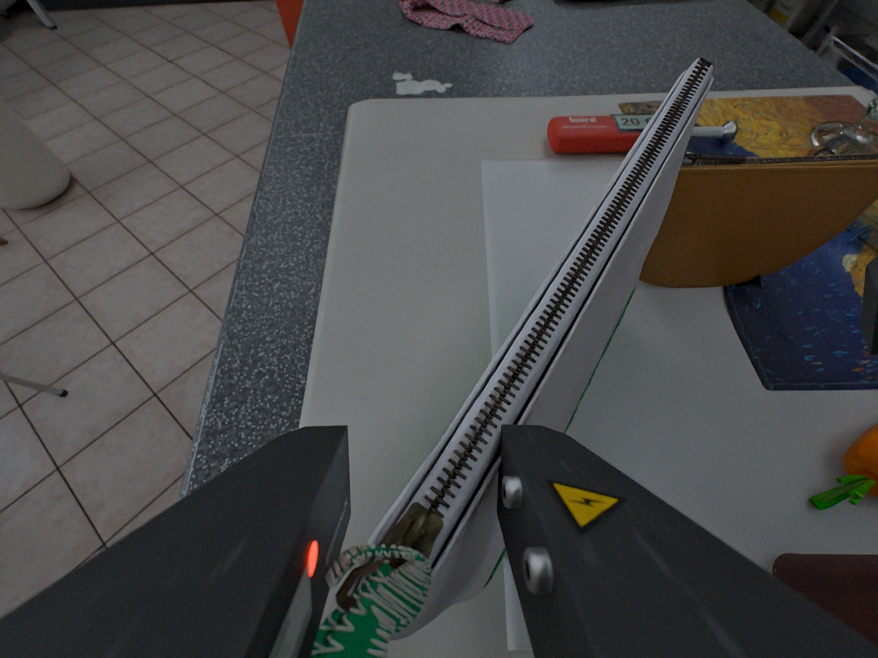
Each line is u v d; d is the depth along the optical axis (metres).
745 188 0.245
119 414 1.199
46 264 1.533
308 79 0.557
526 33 0.632
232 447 0.276
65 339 1.346
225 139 1.979
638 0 0.700
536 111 0.476
